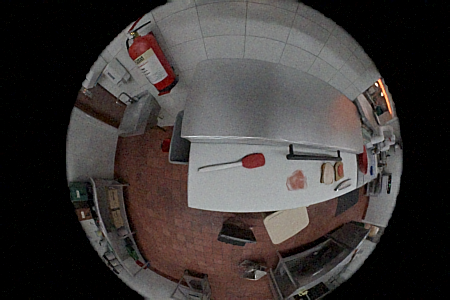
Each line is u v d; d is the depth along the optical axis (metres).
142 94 0.501
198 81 0.327
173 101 0.725
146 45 0.103
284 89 0.322
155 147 1.355
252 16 0.104
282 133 0.322
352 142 0.314
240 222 1.183
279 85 0.322
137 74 0.300
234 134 0.324
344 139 0.316
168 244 1.082
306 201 0.361
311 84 0.319
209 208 0.365
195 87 0.327
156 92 0.554
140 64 0.169
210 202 0.369
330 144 0.318
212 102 0.325
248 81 0.324
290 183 0.377
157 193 1.241
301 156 0.340
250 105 0.324
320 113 0.319
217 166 0.382
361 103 0.272
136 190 1.236
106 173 0.900
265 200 0.368
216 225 1.175
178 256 1.036
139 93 0.481
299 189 0.372
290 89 0.321
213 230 1.162
